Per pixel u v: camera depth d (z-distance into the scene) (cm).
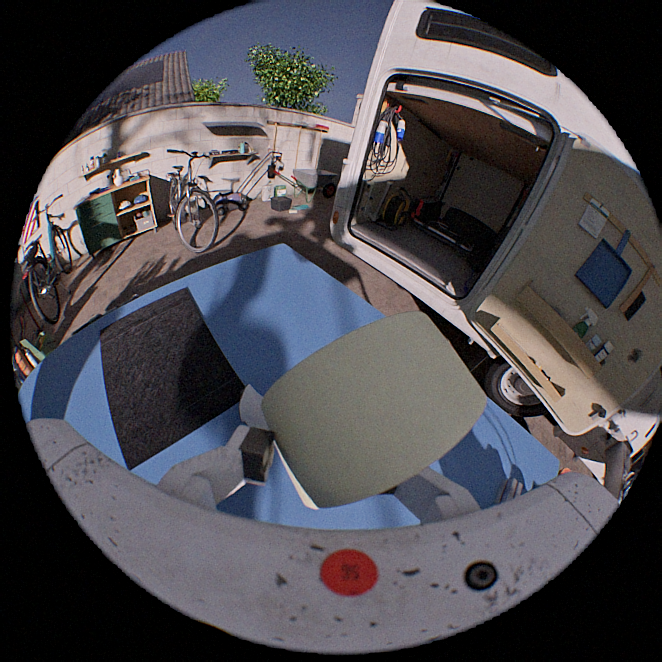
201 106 168.9
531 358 86.1
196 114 173.7
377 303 204.6
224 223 265.3
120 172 146.2
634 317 34.0
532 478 32.8
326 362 6.8
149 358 36.0
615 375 44.6
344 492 5.2
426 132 154.9
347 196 140.0
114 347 34.1
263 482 6.3
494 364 134.6
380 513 27.6
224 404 35.1
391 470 5.0
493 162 174.8
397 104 106.7
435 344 7.6
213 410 33.7
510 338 90.1
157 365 35.7
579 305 59.9
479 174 219.5
